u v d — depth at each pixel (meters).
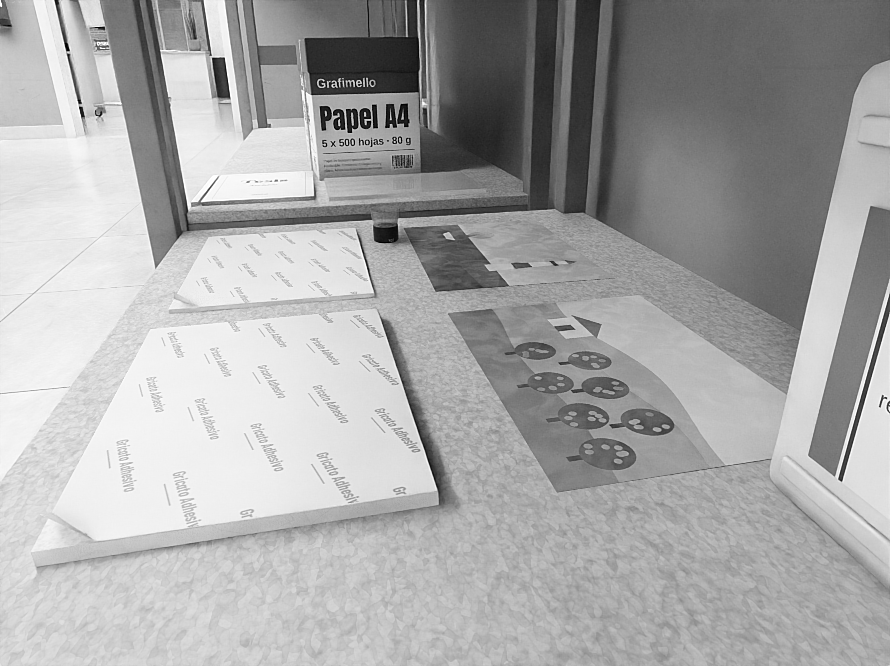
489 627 0.286
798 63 0.611
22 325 1.105
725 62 0.718
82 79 5.412
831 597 0.299
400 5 3.970
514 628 0.285
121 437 0.416
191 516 0.343
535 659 0.270
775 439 0.422
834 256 0.305
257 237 0.907
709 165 0.765
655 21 0.853
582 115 0.987
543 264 0.786
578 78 0.964
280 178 1.348
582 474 0.389
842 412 0.307
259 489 0.364
